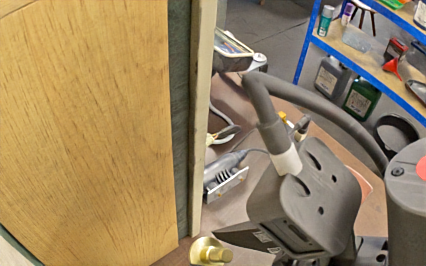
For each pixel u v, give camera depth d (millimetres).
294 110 824
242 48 719
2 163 208
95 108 244
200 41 274
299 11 2931
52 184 261
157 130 315
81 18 186
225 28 2616
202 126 364
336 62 2037
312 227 134
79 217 318
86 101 233
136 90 262
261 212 141
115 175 316
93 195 312
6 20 149
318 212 142
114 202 345
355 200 154
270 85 124
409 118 1954
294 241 146
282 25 2722
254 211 145
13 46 163
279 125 129
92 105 240
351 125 146
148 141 317
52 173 254
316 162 152
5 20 148
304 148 149
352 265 162
